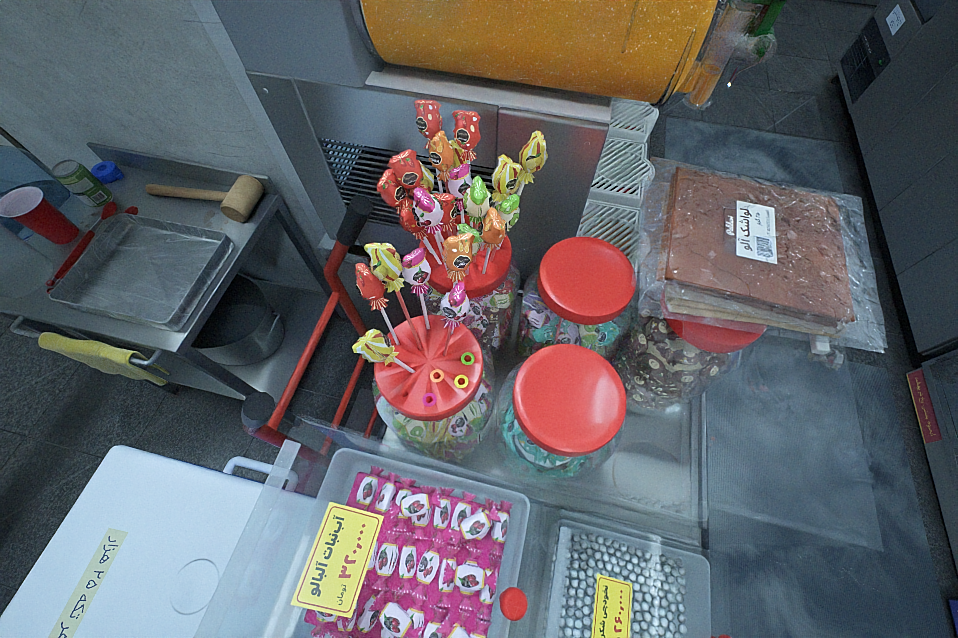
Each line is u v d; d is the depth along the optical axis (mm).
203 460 1462
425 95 512
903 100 1888
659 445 656
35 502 1395
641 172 871
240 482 717
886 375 1624
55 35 887
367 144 595
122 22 820
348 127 576
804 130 2324
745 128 2329
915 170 1744
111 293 969
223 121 989
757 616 1252
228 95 917
